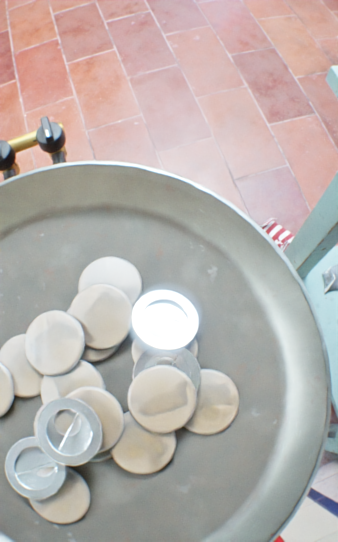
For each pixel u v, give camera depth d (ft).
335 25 4.718
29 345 1.234
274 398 1.230
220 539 1.095
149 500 1.154
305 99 4.355
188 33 4.631
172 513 1.142
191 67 4.477
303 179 4.090
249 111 4.308
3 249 1.365
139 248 1.359
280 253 1.211
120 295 1.250
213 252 1.350
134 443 1.163
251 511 1.115
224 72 4.455
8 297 1.322
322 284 3.132
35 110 4.357
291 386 1.216
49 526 1.128
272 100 4.347
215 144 4.199
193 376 1.209
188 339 1.225
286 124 4.263
